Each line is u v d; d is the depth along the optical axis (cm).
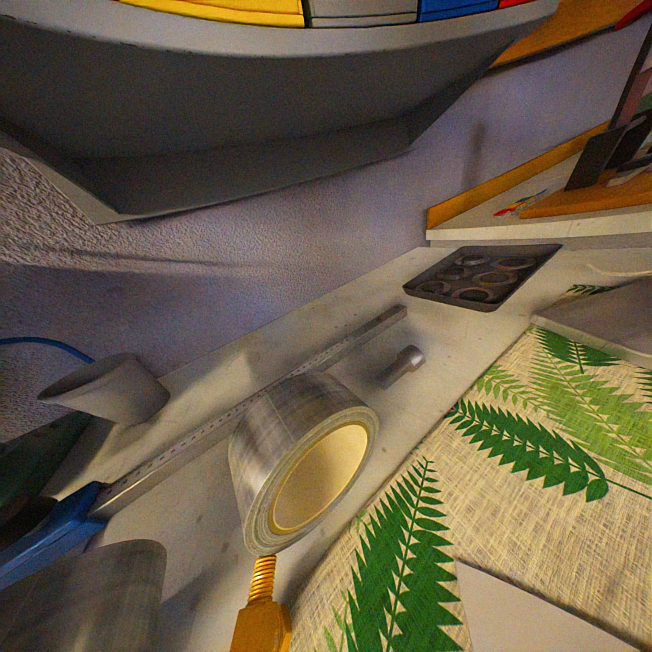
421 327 31.7
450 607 12.0
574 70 74.0
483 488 15.2
